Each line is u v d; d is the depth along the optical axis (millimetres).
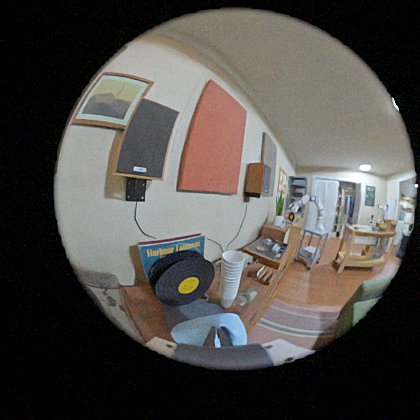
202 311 275
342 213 2897
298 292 886
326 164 2703
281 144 1947
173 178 519
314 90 658
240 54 461
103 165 225
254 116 1084
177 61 316
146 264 267
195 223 651
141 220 392
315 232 1470
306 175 3344
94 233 173
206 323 97
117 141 261
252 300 383
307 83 610
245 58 506
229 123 731
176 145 506
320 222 1542
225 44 344
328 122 1058
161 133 283
